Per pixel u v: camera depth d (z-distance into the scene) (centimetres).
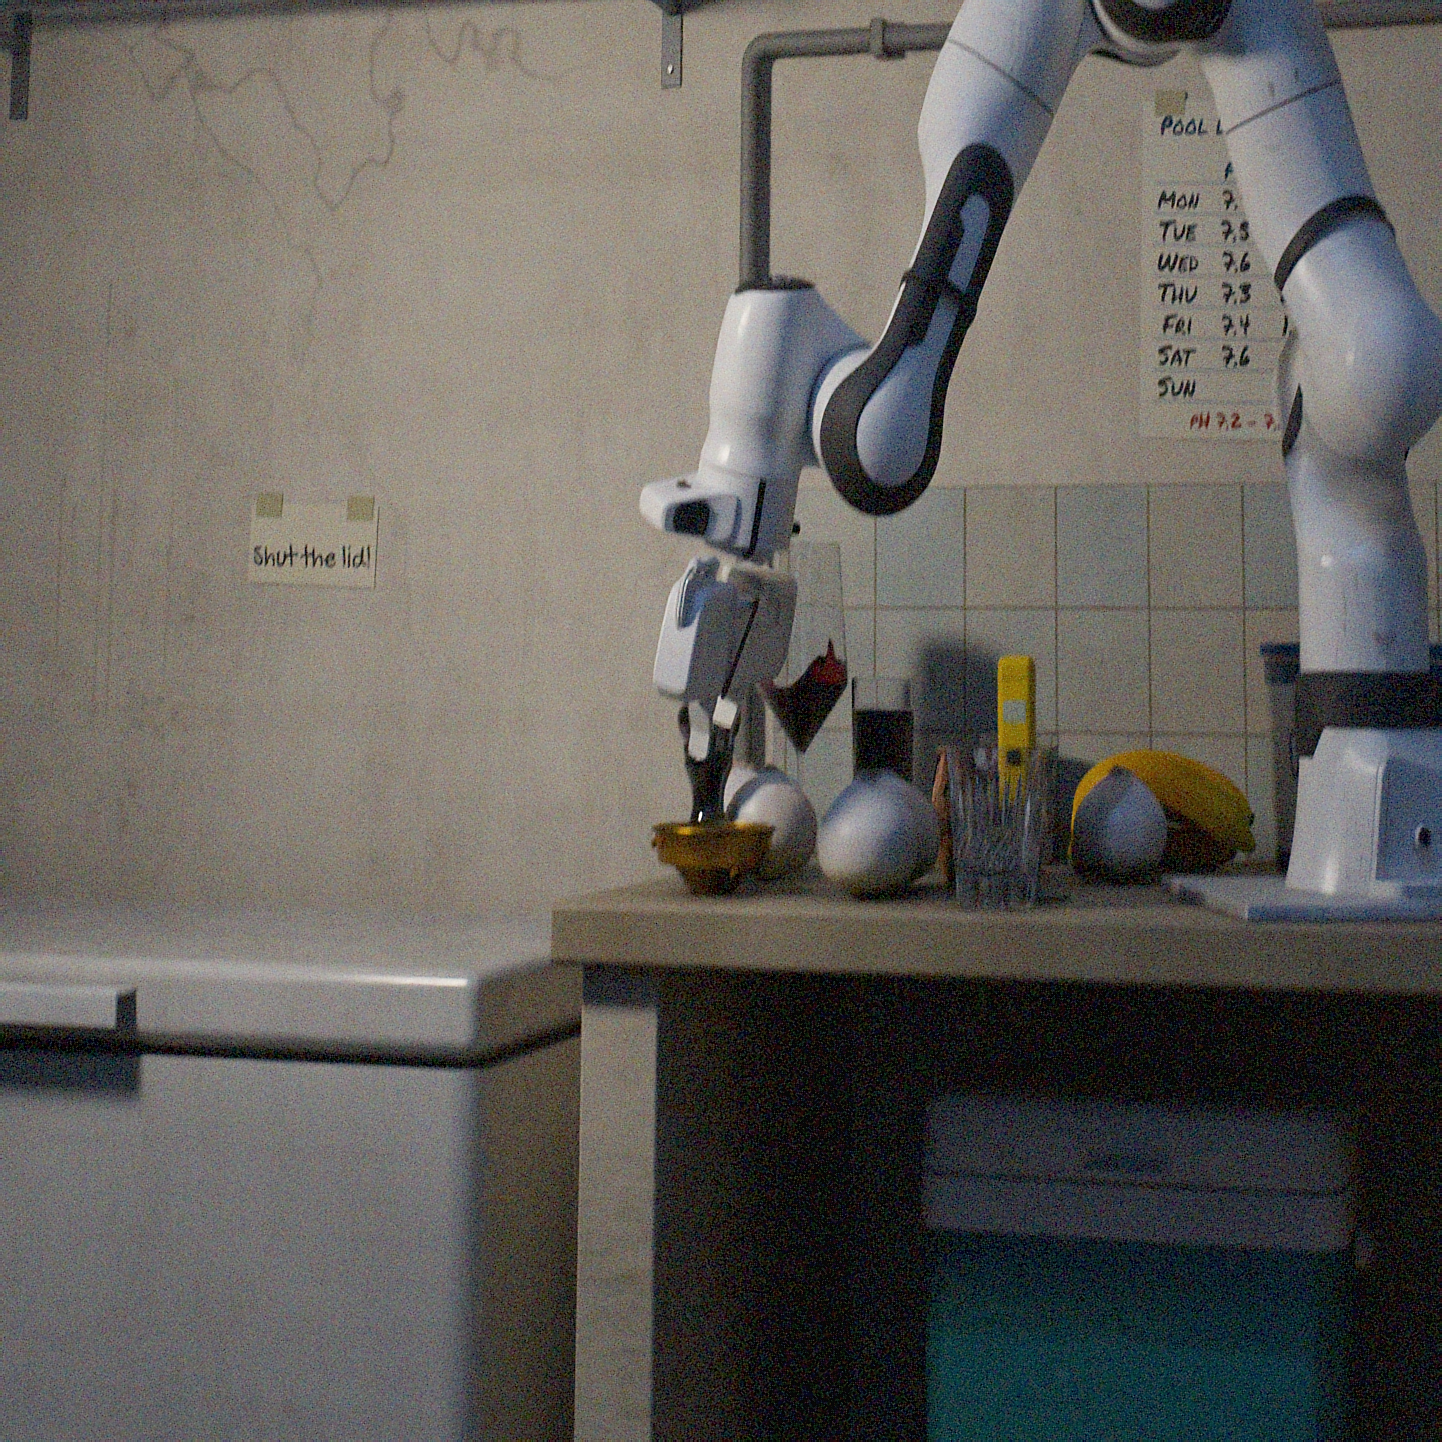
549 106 302.3
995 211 223.3
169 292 311.4
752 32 297.2
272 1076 230.2
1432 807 218.6
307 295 306.8
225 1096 231.0
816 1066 265.9
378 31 308.9
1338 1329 219.4
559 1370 241.4
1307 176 225.1
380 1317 224.9
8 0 322.0
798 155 294.0
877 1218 276.7
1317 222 223.7
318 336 305.8
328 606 301.2
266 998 230.8
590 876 289.3
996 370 285.2
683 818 287.5
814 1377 262.0
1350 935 204.5
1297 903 209.6
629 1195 218.7
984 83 227.0
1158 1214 222.5
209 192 311.8
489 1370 225.9
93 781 305.7
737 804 241.4
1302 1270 219.2
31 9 307.0
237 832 300.4
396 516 300.5
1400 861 217.2
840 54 294.3
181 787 302.8
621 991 221.1
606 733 290.9
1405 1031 265.9
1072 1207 224.3
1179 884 229.3
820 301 227.9
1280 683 250.8
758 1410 243.7
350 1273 226.1
